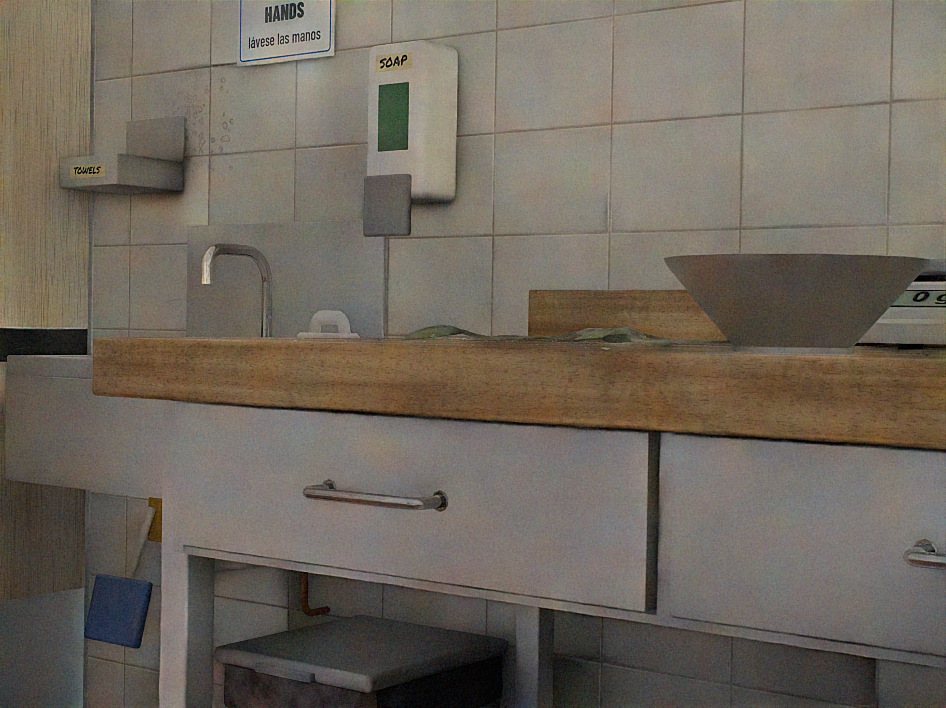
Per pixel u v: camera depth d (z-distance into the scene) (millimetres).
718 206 1991
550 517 1225
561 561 1219
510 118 2190
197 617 1541
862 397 1037
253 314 2487
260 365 1381
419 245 2293
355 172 2368
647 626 2059
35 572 2696
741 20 1970
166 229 2629
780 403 1074
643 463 1173
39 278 2687
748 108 1965
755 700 1964
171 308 2622
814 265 1118
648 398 1138
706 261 1155
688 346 1530
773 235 1945
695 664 2016
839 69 1890
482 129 2221
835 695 1898
